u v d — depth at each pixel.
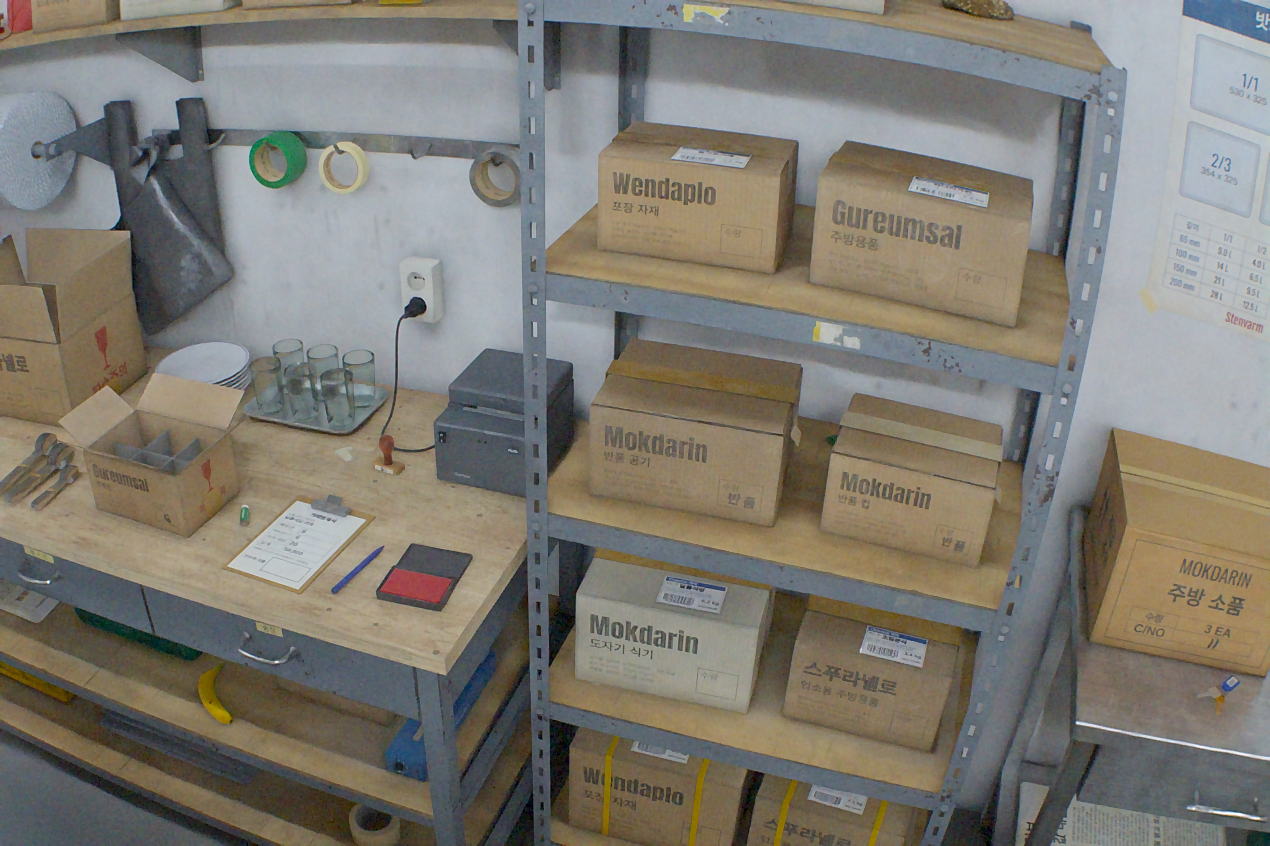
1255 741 1.368
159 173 2.179
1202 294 1.588
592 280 1.512
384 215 2.124
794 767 1.858
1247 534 1.428
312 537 1.875
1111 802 1.510
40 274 2.362
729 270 1.539
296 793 2.303
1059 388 1.330
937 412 1.725
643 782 2.101
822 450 1.911
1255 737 1.375
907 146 1.684
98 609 1.981
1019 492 1.803
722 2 1.236
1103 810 2.052
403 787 1.972
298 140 2.072
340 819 2.247
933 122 1.643
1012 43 1.172
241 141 2.140
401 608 1.727
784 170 1.474
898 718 1.841
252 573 1.793
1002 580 1.605
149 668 2.222
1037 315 1.447
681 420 1.671
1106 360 1.734
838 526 1.693
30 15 1.935
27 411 2.225
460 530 1.896
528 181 1.461
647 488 1.756
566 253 1.588
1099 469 1.844
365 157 2.018
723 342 2.011
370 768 2.010
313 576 1.788
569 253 1.588
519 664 2.245
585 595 1.916
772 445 1.643
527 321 1.582
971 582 1.602
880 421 1.694
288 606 1.730
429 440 2.139
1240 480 1.553
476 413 1.976
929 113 1.637
